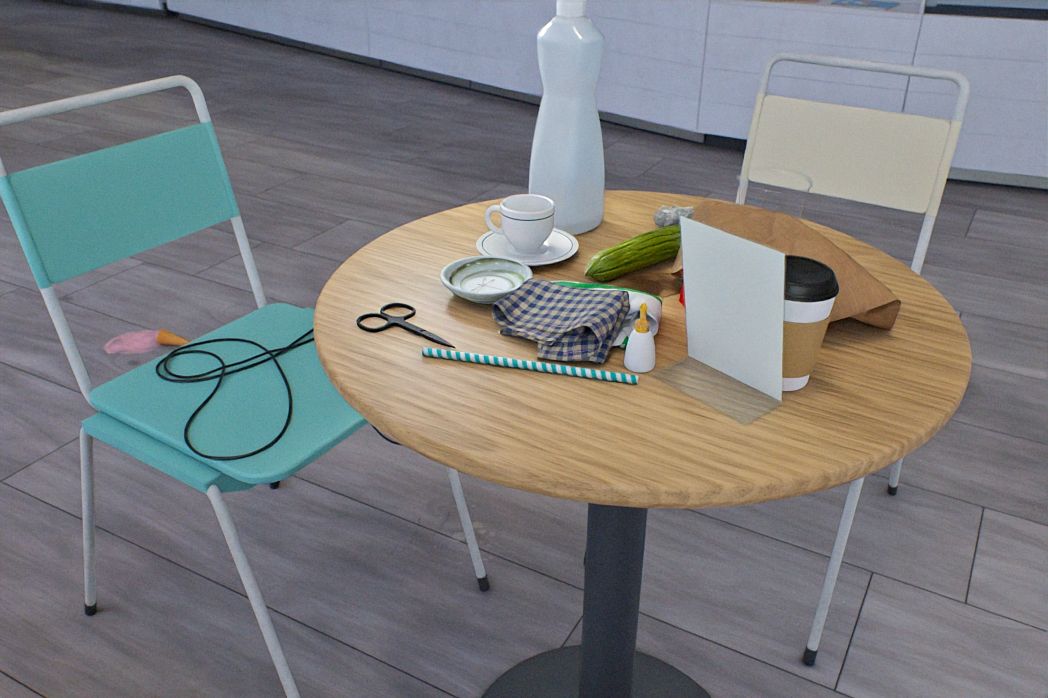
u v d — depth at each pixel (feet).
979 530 5.828
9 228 10.045
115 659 4.856
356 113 14.371
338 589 5.307
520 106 14.862
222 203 4.869
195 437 3.977
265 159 12.289
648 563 5.521
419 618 5.116
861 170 5.206
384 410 2.510
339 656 4.878
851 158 5.221
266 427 4.048
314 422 4.086
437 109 14.642
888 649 4.965
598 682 3.951
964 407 7.086
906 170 5.082
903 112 11.368
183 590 5.294
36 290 8.711
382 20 16.237
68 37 19.156
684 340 2.879
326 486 6.142
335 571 5.436
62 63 17.060
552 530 5.774
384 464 6.362
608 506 3.484
